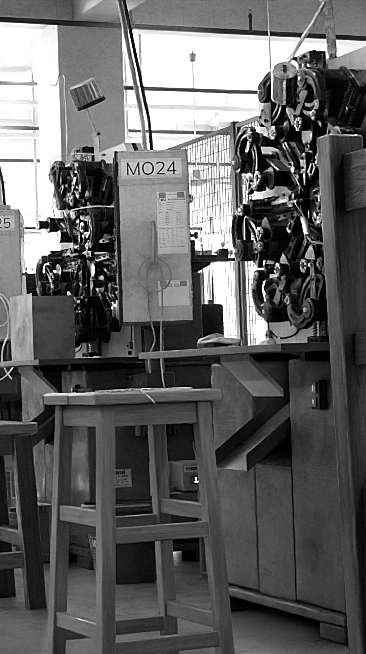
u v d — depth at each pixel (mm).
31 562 5270
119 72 14571
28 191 24561
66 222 7092
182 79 20340
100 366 6419
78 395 3617
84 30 14461
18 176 24511
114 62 14557
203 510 3664
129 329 6462
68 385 6536
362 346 2519
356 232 2553
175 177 5897
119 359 6270
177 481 6395
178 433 6419
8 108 23508
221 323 6671
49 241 14681
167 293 5882
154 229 5838
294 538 4718
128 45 6582
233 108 17575
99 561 3539
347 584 2555
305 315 4760
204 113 24560
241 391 5024
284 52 17724
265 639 4547
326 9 4911
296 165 4987
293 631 4669
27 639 4685
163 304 5880
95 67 14487
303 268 4799
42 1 14326
